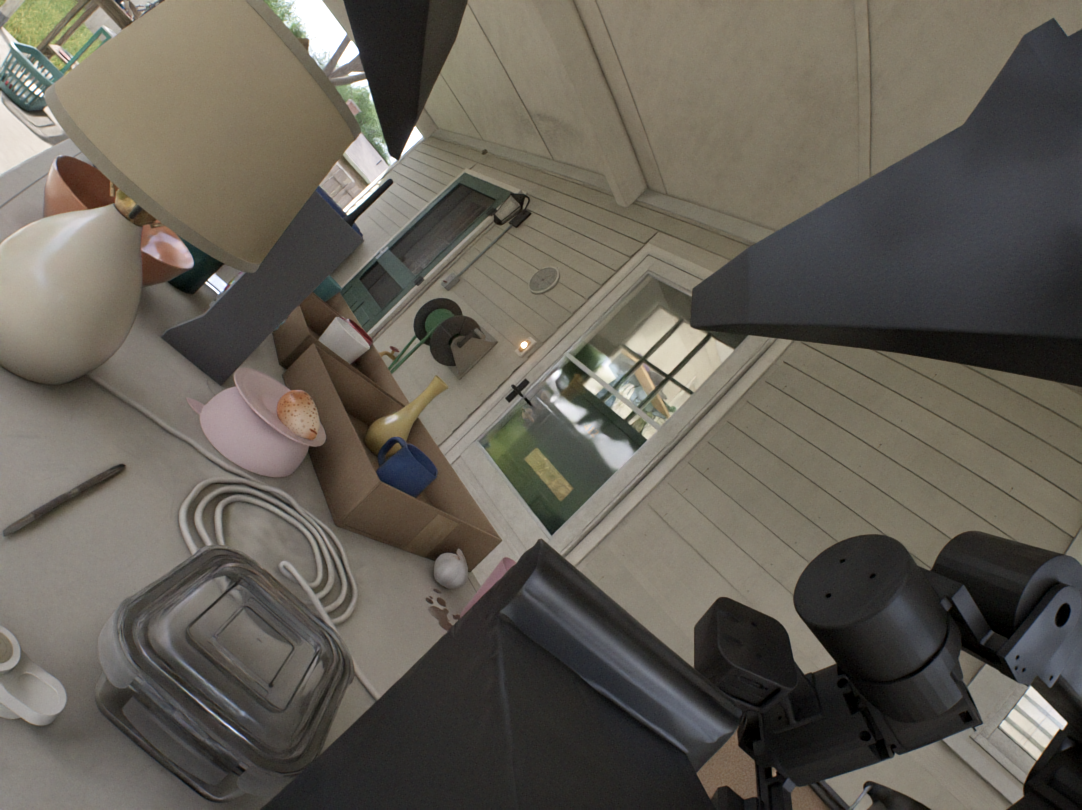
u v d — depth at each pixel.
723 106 1.851
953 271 0.061
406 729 0.117
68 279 0.279
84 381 0.349
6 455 0.236
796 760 0.227
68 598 0.214
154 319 0.528
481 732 0.094
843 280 0.074
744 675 0.218
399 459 0.650
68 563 0.229
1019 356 0.056
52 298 0.273
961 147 0.065
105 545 0.261
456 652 0.131
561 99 2.761
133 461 0.337
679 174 2.464
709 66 1.738
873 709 0.212
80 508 0.263
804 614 0.220
